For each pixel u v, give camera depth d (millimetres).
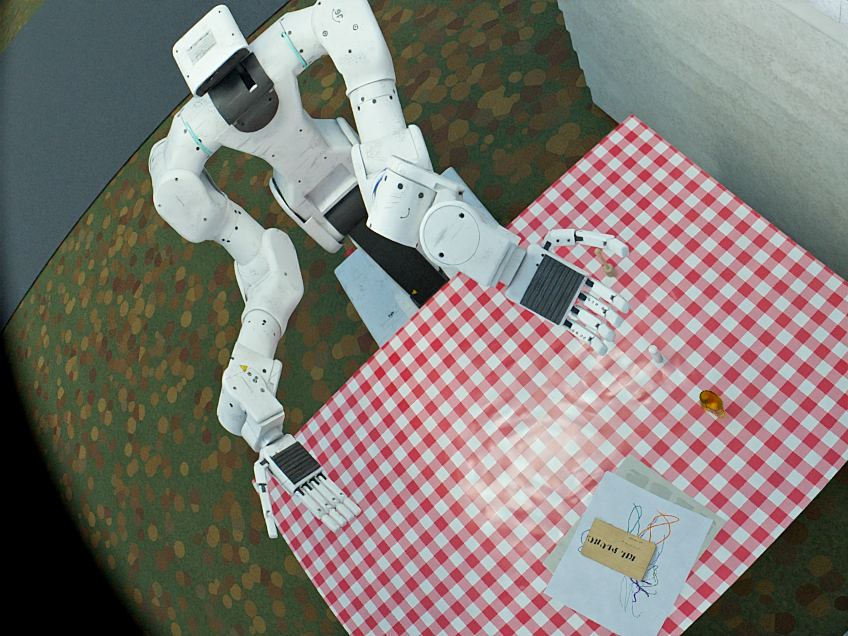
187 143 888
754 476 1186
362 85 1037
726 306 1365
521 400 1260
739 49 1540
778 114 1633
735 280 1394
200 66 830
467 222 791
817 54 1348
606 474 1185
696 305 1367
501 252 801
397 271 1521
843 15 1178
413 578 1049
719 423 1241
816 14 1281
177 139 878
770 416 1246
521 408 1252
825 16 1266
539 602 1045
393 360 1295
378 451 1186
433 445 1202
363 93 1039
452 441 1209
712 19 1542
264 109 986
